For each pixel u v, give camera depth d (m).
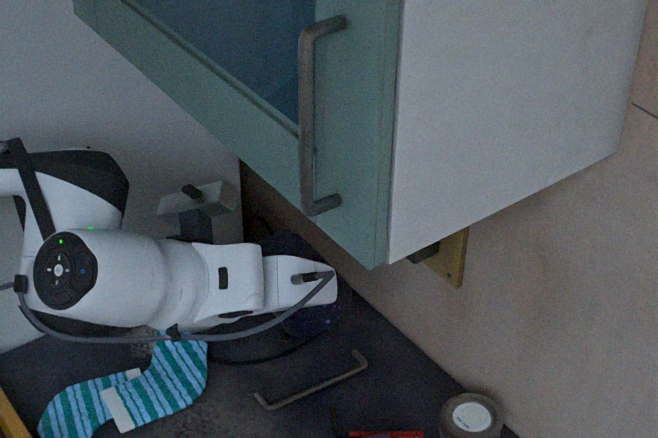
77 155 0.901
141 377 1.327
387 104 0.700
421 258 1.233
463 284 1.257
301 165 0.739
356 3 0.667
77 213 0.889
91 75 1.263
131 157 1.376
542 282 1.121
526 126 0.820
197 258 0.899
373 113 0.700
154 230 1.475
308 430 1.276
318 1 0.705
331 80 0.731
